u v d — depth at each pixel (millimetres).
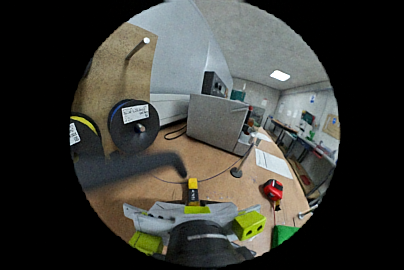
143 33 81
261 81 3037
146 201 108
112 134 90
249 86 3729
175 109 408
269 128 3894
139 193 116
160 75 288
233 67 2604
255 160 297
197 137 360
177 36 231
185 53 341
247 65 2063
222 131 300
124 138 116
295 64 799
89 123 62
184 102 458
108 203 58
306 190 490
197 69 512
